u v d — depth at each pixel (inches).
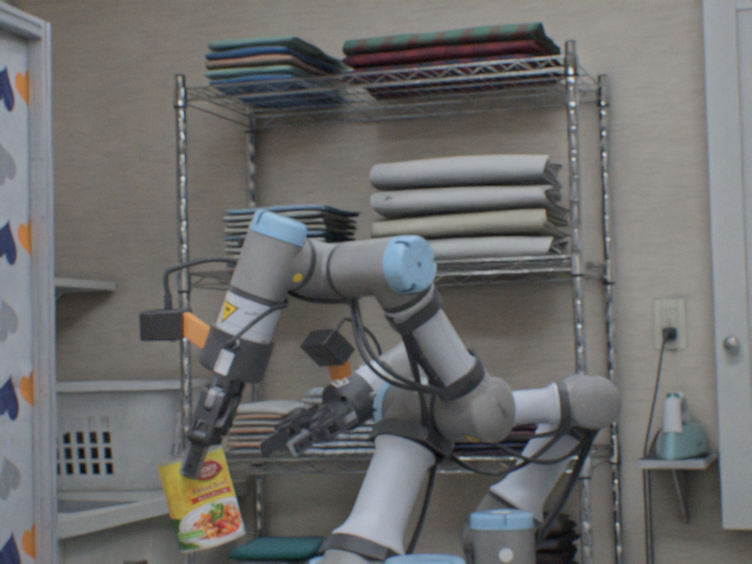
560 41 142.24
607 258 138.73
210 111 152.57
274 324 67.18
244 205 151.05
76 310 156.10
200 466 66.18
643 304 138.90
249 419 137.40
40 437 103.94
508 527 82.57
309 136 149.30
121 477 139.04
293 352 148.84
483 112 144.16
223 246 151.53
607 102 139.43
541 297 141.74
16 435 101.58
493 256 127.86
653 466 125.94
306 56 136.81
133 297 154.24
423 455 70.71
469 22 144.94
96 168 156.10
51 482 103.66
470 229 128.36
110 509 122.17
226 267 151.34
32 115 104.96
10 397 100.99
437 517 143.82
